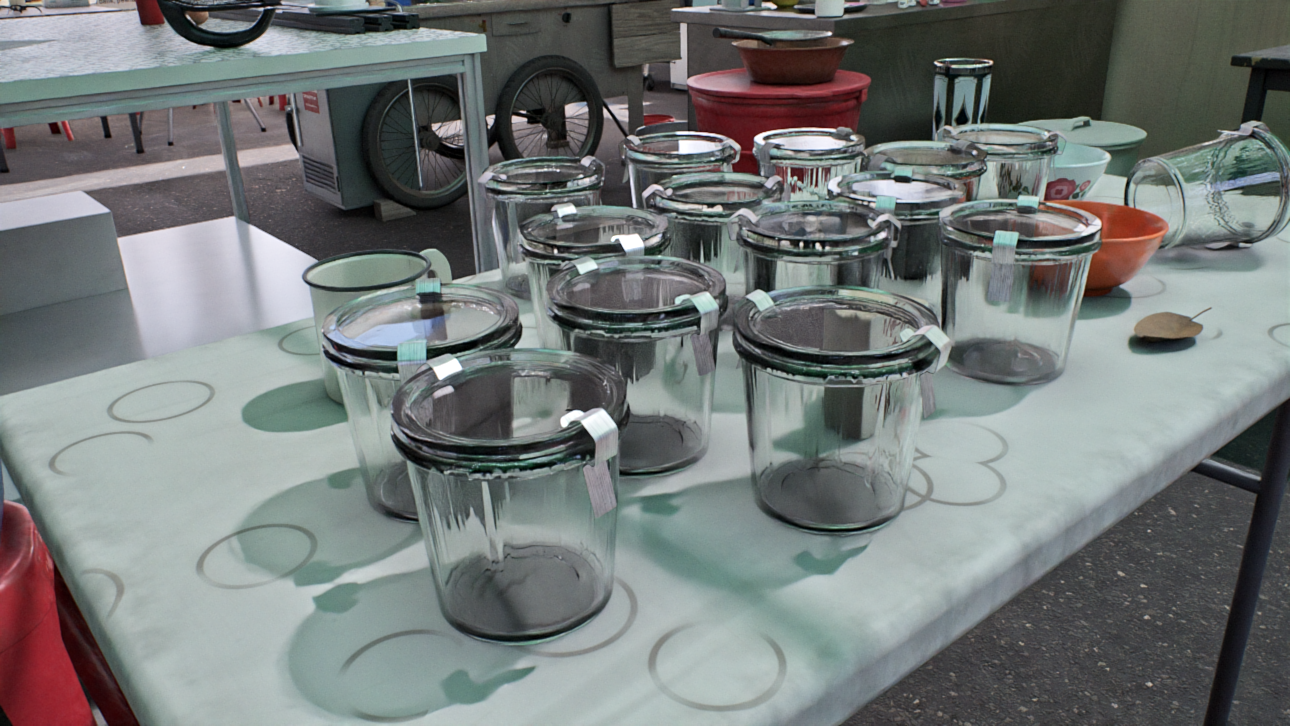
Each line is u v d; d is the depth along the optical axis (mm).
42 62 1684
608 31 4539
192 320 2372
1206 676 1503
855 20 2833
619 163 4921
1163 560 1775
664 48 4681
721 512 570
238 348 821
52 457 655
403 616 491
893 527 551
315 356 801
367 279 754
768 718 428
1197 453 665
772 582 508
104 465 643
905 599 492
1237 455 2109
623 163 4849
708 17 3163
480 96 1955
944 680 1511
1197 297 866
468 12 4051
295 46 1812
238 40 1806
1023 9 3313
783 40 2520
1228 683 1234
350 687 446
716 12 3133
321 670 457
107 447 666
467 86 1932
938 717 1441
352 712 431
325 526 568
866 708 1462
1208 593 1685
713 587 505
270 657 466
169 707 439
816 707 445
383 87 3923
